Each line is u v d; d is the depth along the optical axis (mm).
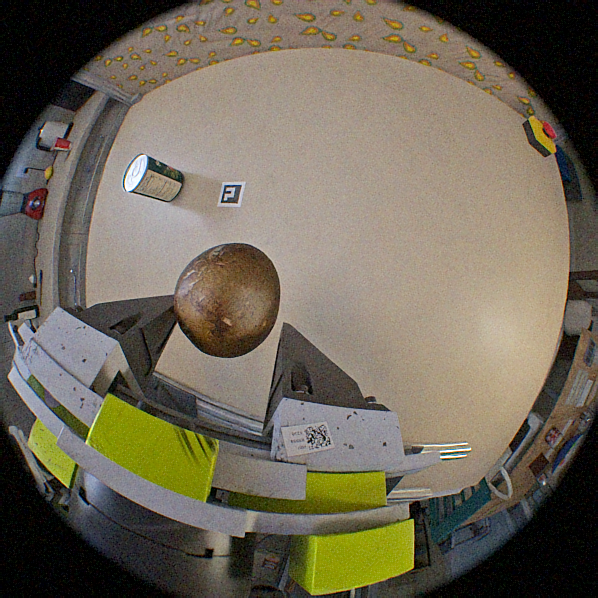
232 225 310
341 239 283
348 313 296
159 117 308
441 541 603
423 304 272
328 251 289
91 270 414
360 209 271
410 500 292
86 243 557
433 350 277
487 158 202
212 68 263
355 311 293
